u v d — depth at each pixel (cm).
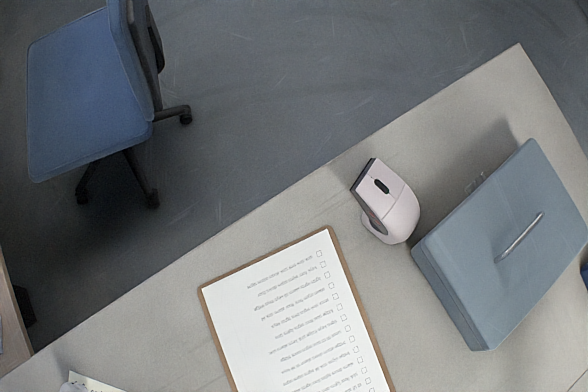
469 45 191.0
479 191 67.9
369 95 184.9
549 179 68.4
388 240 73.3
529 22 195.1
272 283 73.3
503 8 196.3
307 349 71.1
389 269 74.3
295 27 191.8
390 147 78.8
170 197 175.4
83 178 167.7
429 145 78.9
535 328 71.9
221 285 73.2
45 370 69.8
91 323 71.9
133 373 70.2
